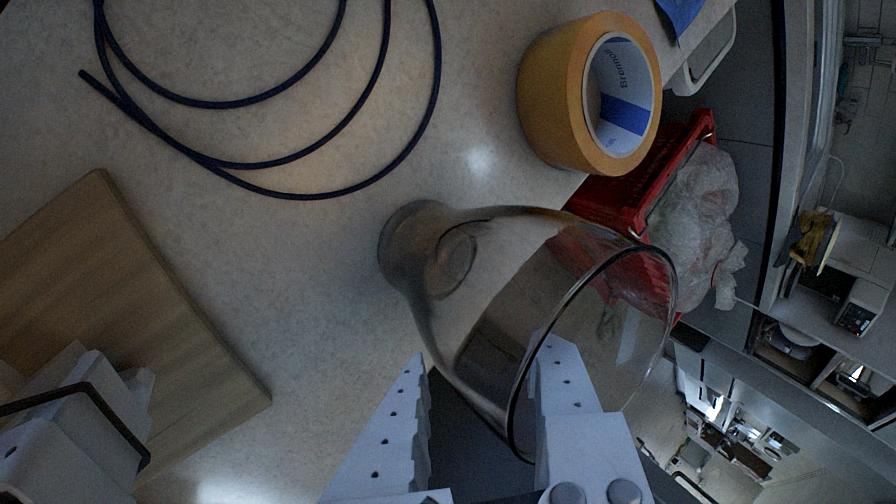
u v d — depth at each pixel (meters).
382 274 0.198
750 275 1.112
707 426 4.411
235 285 0.152
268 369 0.186
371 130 0.151
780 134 0.598
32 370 0.092
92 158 0.084
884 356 0.776
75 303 0.098
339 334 0.203
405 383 0.095
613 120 0.208
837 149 0.760
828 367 1.059
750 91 0.548
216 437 0.175
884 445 1.162
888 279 0.699
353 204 0.167
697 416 4.293
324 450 0.243
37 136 0.064
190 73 0.092
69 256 0.089
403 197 0.180
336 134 0.141
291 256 0.163
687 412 4.582
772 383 1.806
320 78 0.124
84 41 0.059
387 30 0.123
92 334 0.108
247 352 0.174
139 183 0.102
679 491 0.630
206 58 0.092
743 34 0.443
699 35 0.219
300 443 0.227
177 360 0.142
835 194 0.900
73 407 0.070
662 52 0.211
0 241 0.069
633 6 0.175
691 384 3.205
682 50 0.220
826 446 1.509
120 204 0.096
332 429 0.237
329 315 0.193
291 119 0.128
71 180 0.082
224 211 0.132
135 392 0.122
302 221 0.157
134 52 0.074
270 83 0.113
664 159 0.694
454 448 1.103
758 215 0.851
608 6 0.167
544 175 0.222
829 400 1.199
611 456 0.053
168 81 0.089
